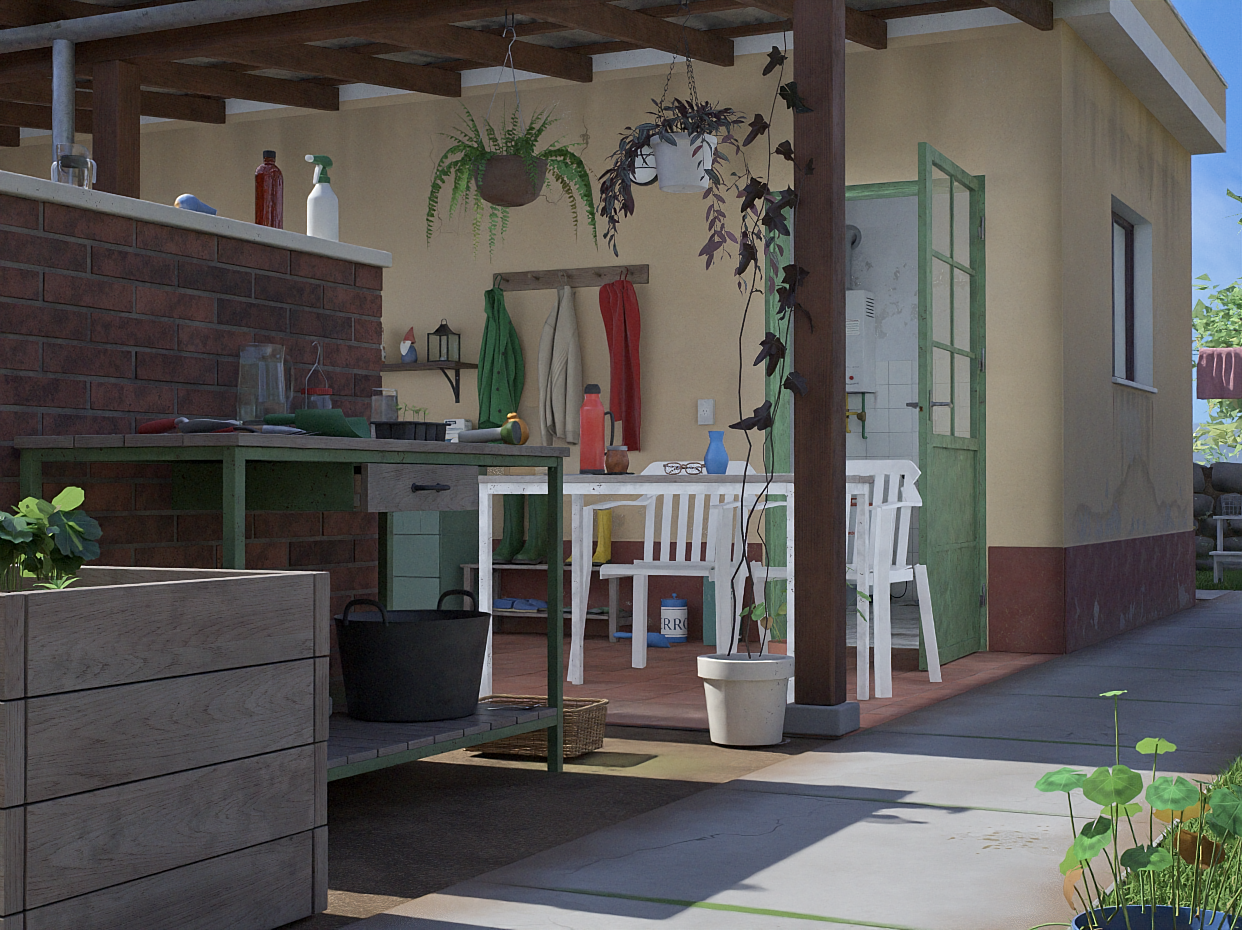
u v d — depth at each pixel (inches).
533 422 342.34
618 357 328.29
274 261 169.85
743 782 167.35
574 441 330.33
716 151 214.54
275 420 153.35
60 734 95.32
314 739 115.74
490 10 222.09
